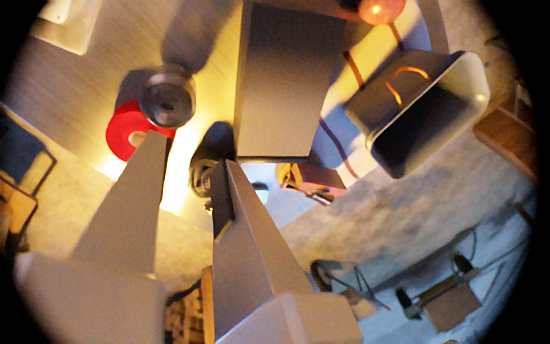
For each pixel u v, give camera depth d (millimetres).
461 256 3698
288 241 2244
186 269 2167
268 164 510
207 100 396
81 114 359
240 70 333
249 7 266
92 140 390
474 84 334
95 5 264
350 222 2283
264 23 262
